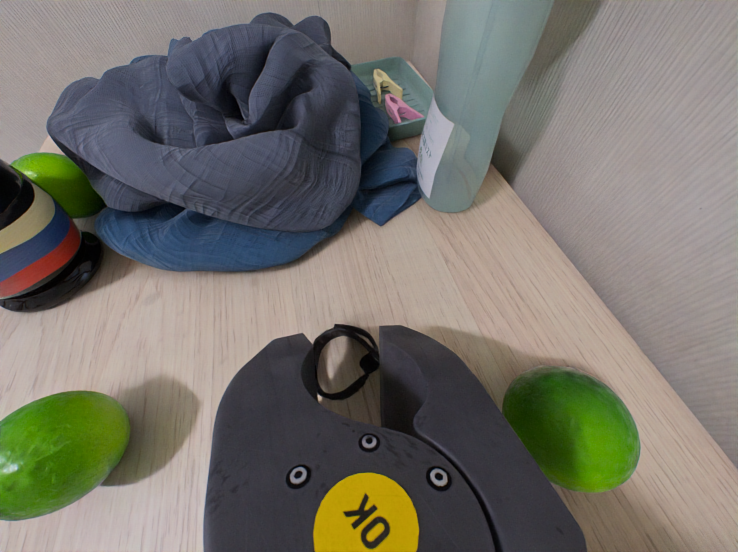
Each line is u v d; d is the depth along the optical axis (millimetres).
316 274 222
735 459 155
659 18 139
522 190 264
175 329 202
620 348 181
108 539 143
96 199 250
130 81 198
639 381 170
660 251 165
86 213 251
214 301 213
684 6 130
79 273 219
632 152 166
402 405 112
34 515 120
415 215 249
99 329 205
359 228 244
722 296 143
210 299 214
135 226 210
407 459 59
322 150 205
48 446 119
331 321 200
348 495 52
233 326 202
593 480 109
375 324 197
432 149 214
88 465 128
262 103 168
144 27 317
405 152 267
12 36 296
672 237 157
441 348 106
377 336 193
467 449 61
